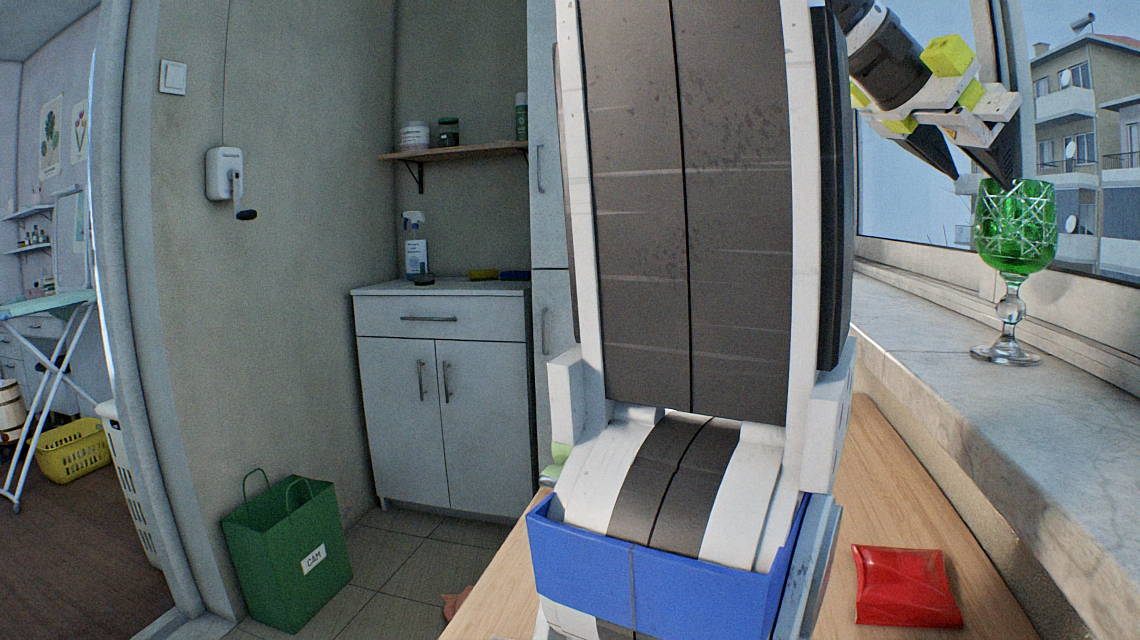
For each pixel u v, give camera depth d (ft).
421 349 5.875
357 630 4.342
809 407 0.391
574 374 0.507
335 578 4.827
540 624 0.522
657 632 0.418
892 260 3.222
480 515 6.366
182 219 3.734
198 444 3.958
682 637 0.405
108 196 3.363
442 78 6.500
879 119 1.295
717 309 0.437
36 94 8.808
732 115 0.385
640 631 0.428
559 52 0.437
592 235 0.473
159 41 3.186
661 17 0.388
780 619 0.415
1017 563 1.021
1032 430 0.784
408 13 6.420
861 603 1.053
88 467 6.699
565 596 0.463
